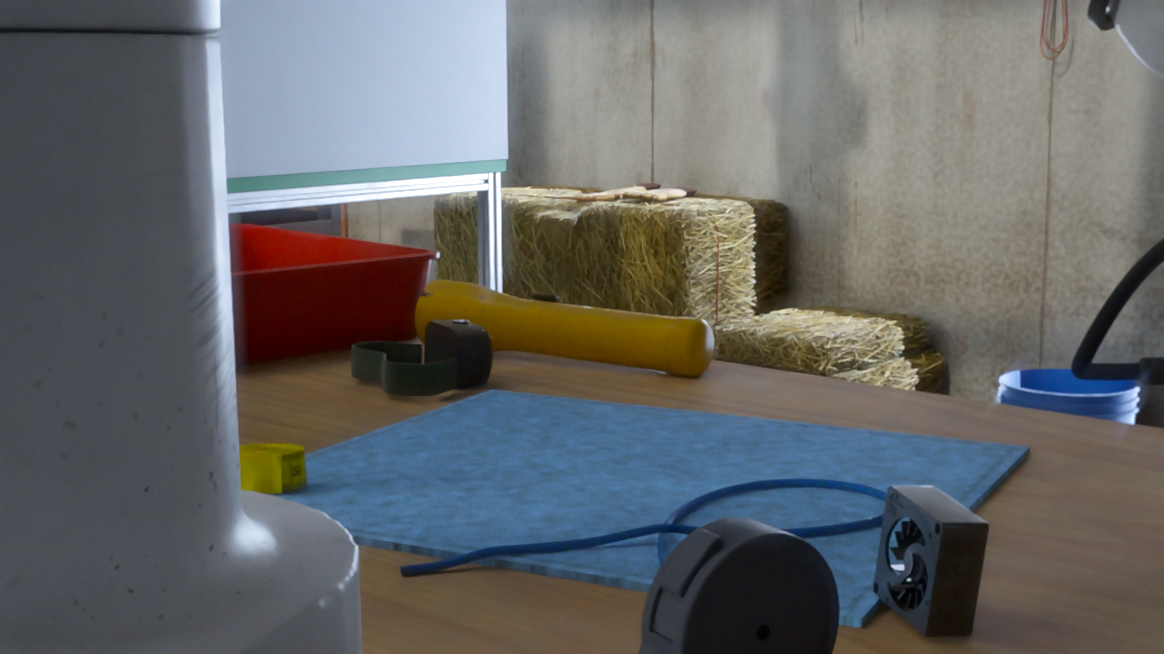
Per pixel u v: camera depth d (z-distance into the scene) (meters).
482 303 1.141
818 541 0.688
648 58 4.417
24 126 0.240
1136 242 3.522
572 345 1.104
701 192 4.350
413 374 0.996
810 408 0.973
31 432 0.247
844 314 3.983
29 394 0.246
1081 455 0.852
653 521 0.720
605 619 0.604
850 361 3.655
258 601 0.270
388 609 0.617
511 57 4.783
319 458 0.840
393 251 1.269
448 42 3.457
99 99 0.247
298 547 0.300
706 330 1.073
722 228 3.944
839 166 4.032
